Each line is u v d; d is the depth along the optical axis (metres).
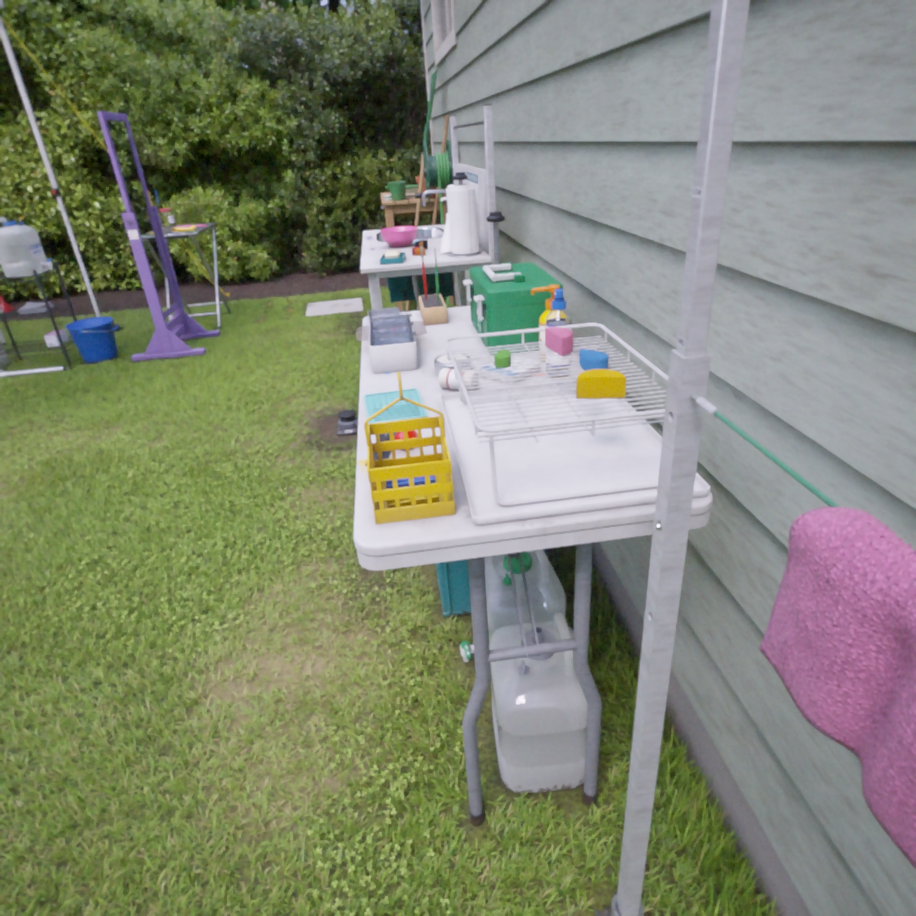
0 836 1.211
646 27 1.071
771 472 0.864
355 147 5.939
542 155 1.849
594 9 1.308
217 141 5.528
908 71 0.571
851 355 0.690
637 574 1.446
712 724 1.134
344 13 5.334
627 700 1.401
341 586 1.842
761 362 0.854
